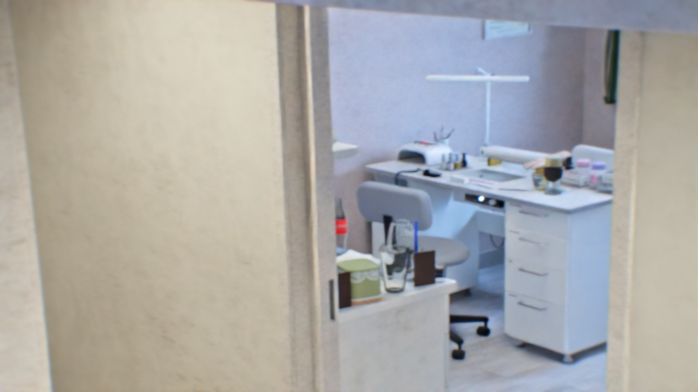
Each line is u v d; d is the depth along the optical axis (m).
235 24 3.260
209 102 3.428
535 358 5.387
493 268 6.678
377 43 5.879
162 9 3.494
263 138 3.282
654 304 2.454
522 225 5.272
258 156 3.316
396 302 3.684
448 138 6.317
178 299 3.784
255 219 3.392
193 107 3.492
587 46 6.814
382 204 5.297
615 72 6.539
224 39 3.310
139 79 3.666
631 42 2.340
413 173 5.734
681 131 2.319
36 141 4.232
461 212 6.027
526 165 5.446
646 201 2.412
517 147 6.659
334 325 3.414
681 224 2.365
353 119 5.889
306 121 3.213
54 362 4.510
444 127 6.281
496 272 6.607
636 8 0.453
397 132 6.086
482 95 6.403
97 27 3.772
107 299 4.115
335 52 5.731
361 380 3.665
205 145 3.490
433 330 3.814
